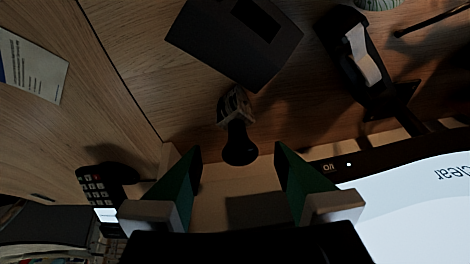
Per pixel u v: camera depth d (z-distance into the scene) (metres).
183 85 0.257
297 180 0.090
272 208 0.296
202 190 0.338
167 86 0.255
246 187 0.330
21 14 0.158
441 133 0.168
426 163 0.149
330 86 0.278
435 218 0.117
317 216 0.066
